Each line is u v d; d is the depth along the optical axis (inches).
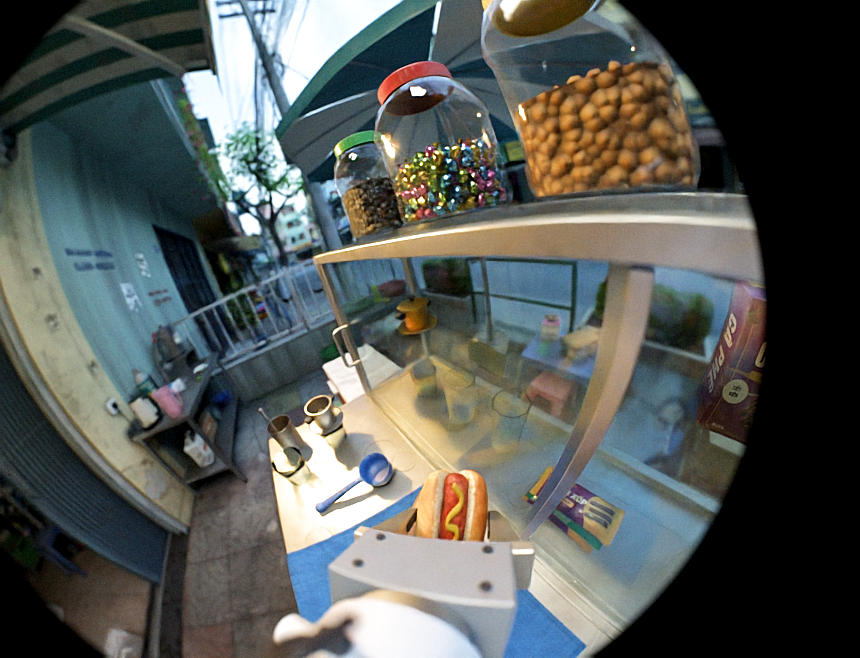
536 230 3.38
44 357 21.88
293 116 26.78
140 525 29.97
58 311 28.30
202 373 65.53
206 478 55.71
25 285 19.45
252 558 30.79
